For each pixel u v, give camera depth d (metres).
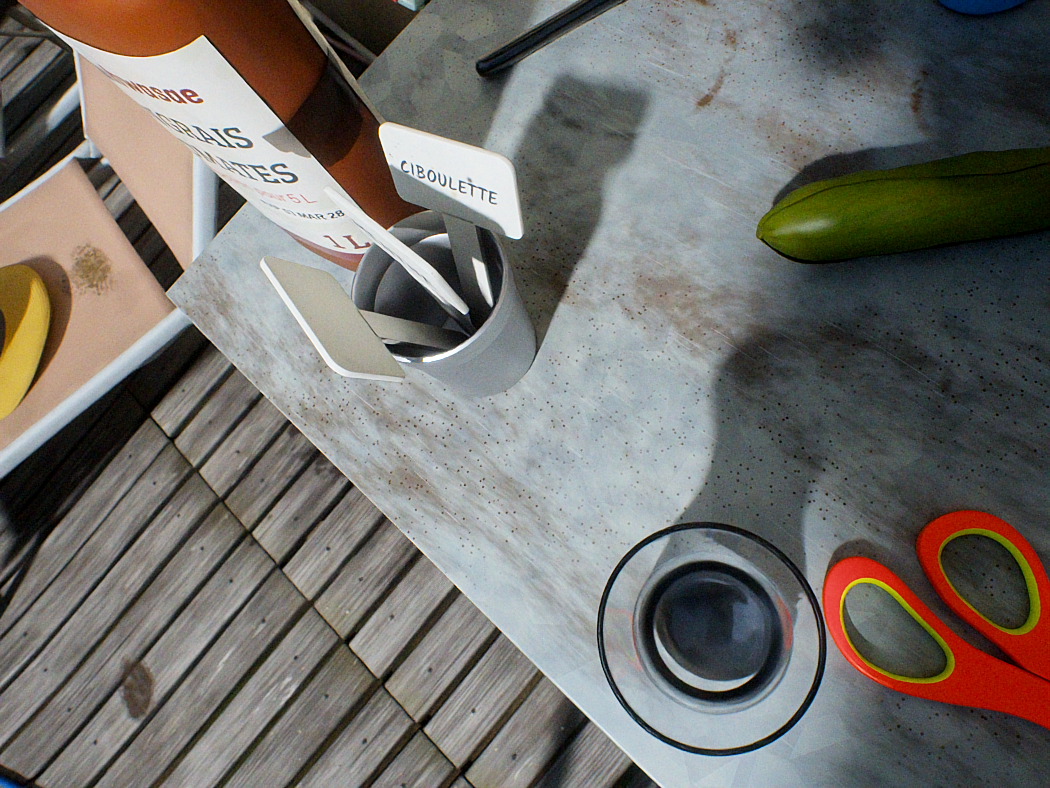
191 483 1.385
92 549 1.401
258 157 0.258
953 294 0.279
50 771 1.268
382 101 0.395
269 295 0.373
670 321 0.308
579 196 0.341
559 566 0.287
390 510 0.315
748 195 0.317
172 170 1.084
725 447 0.284
